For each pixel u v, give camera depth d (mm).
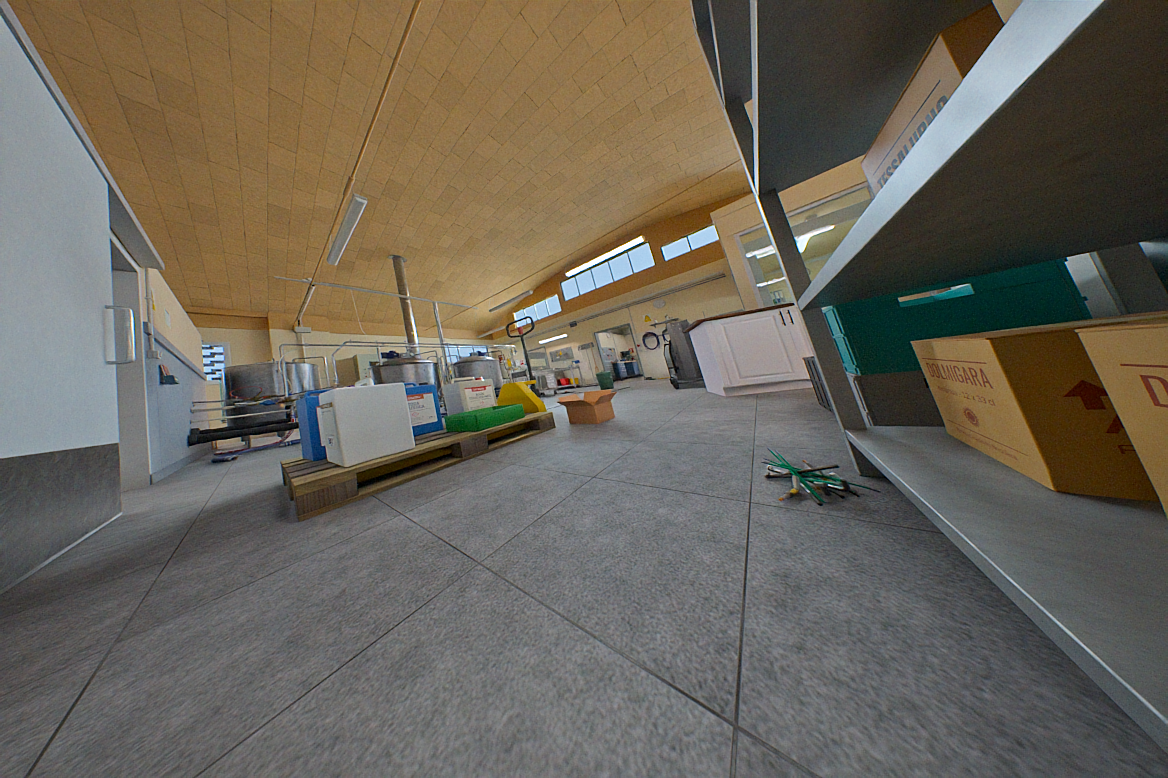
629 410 1966
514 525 565
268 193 3813
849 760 186
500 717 238
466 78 2876
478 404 1785
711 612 308
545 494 699
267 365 3892
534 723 230
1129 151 147
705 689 237
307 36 2406
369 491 885
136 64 2405
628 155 4109
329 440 993
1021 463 320
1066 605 174
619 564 406
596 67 2850
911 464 386
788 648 260
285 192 3860
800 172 582
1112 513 244
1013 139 123
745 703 224
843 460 650
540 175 4385
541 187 4665
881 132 425
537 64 2794
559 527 533
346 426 921
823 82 388
